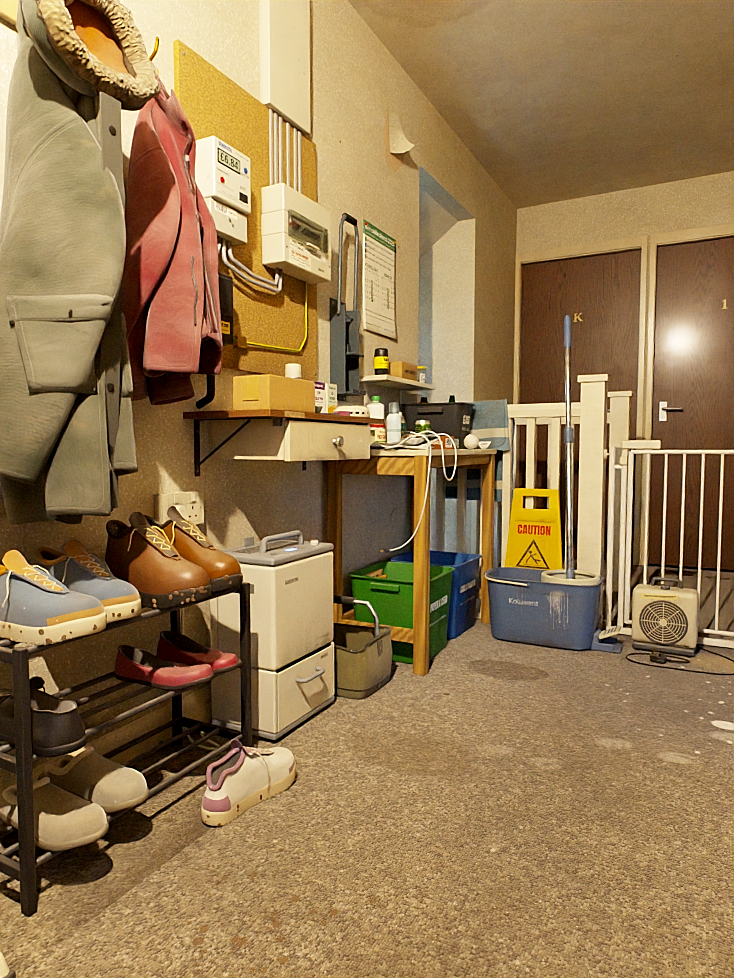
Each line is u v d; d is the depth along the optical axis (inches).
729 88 115.44
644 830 50.50
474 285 145.11
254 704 65.68
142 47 47.68
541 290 173.48
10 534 50.30
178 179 55.63
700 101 119.78
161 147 55.12
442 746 64.68
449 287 147.90
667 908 41.96
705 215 153.09
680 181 155.15
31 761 40.92
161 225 54.32
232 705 67.07
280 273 77.55
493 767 60.44
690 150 139.55
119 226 44.24
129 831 50.37
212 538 70.85
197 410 68.18
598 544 102.57
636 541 163.73
